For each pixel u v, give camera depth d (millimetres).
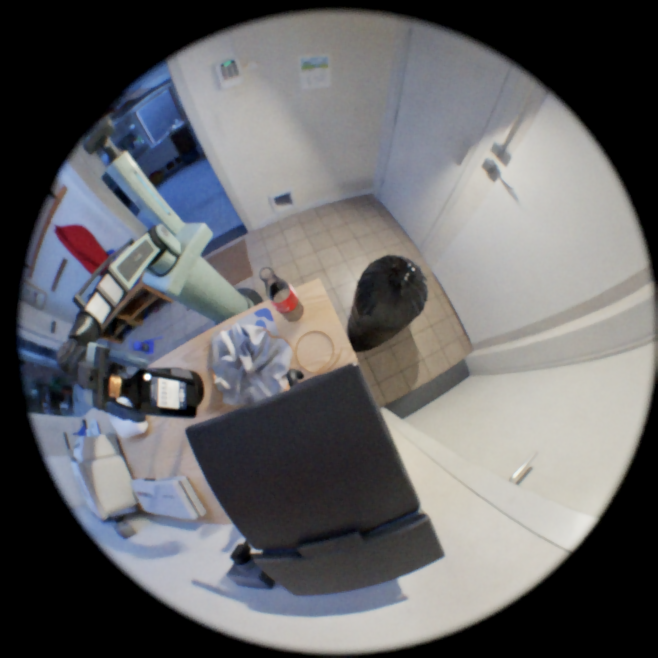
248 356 430
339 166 1323
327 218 1668
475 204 783
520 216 537
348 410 132
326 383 137
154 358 1340
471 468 288
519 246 632
